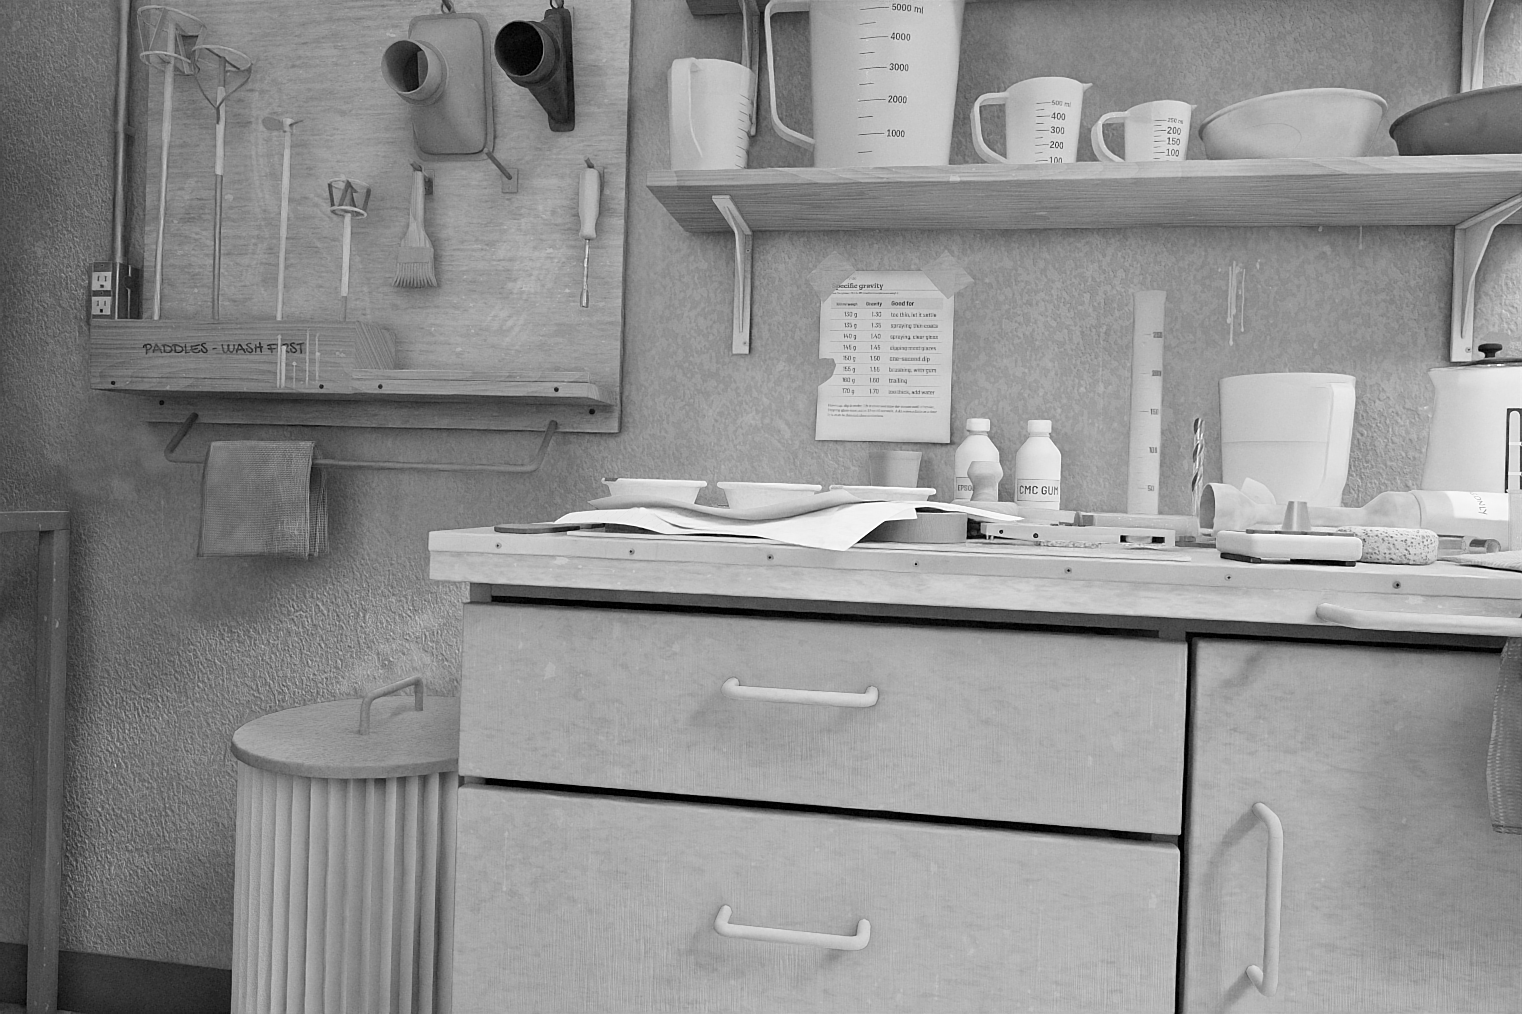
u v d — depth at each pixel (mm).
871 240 1454
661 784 813
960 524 826
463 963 841
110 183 1654
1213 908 745
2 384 1689
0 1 1687
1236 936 743
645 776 815
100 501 1660
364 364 1472
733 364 1487
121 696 1655
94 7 1658
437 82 1406
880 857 785
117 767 1657
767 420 1479
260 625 1614
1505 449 1127
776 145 1476
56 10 1669
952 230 1435
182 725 1637
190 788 1635
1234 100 1373
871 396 1451
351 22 1564
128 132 1634
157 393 1557
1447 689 719
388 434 1576
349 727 1293
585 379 1373
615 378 1498
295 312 1582
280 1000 1172
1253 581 716
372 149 1560
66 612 1639
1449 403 1179
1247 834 741
